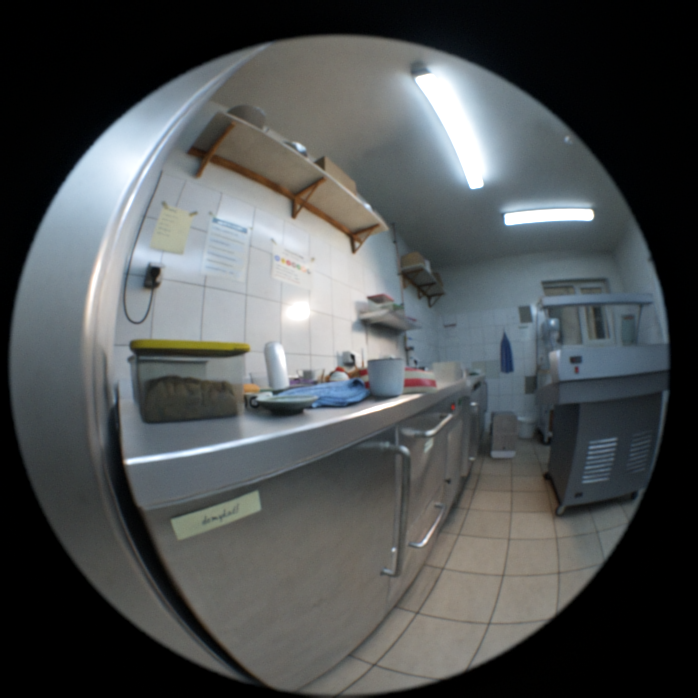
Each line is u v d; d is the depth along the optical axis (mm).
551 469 1189
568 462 862
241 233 940
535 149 807
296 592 234
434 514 772
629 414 552
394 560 486
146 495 118
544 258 2389
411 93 702
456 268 3297
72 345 76
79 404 79
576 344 2280
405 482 413
